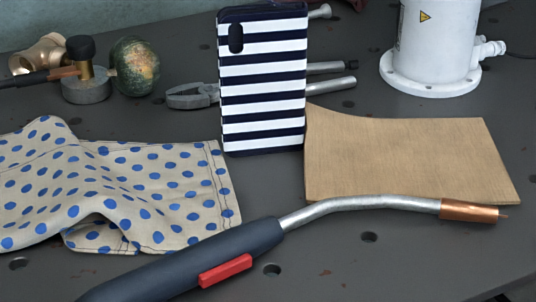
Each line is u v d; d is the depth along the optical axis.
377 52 0.970
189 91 0.871
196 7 1.085
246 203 0.719
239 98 0.739
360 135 0.802
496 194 0.723
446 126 0.819
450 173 0.750
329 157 0.761
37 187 0.719
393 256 0.659
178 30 1.023
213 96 0.861
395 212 0.708
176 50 0.976
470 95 0.882
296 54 0.720
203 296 0.620
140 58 0.832
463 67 0.882
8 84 0.837
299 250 0.665
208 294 0.622
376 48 0.984
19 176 0.741
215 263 0.618
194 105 0.852
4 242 0.652
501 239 0.677
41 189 0.715
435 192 0.725
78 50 0.838
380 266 0.649
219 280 0.618
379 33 1.014
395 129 0.815
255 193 0.732
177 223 0.691
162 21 1.046
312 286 0.629
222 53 0.706
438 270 0.644
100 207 0.654
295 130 0.774
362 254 0.661
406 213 0.706
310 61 0.950
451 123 0.824
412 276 0.639
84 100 0.862
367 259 0.656
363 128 0.813
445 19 0.832
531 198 0.724
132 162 0.765
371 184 0.736
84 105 0.865
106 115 0.848
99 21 1.030
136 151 0.781
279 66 0.725
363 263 0.652
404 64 0.888
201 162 0.770
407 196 0.691
